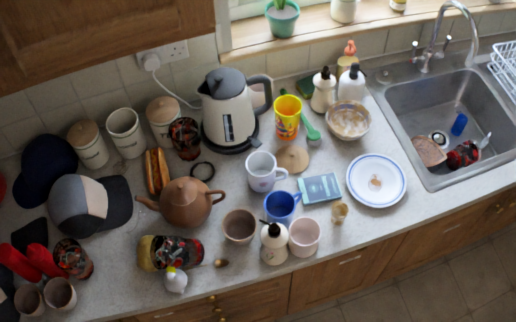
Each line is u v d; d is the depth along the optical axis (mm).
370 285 1825
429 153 1452
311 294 1628
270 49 1332
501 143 1457
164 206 1133
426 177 1258
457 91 1600
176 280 1048
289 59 1431
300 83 1431
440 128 1570
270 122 1386
